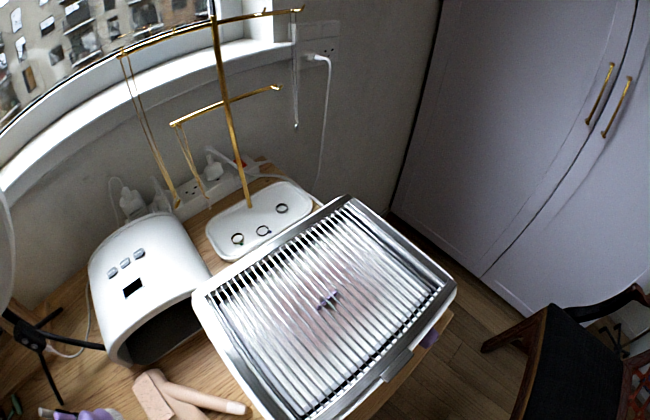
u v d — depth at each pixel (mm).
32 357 155
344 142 734
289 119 533
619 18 197
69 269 291
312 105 556
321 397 197
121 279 234
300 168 661
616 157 413
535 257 810
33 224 204
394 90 757
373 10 484
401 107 854
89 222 301
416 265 279
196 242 378
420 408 773
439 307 244
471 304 1079
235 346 213
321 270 289
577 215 602
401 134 981
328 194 842
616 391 296
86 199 281
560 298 761
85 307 267
